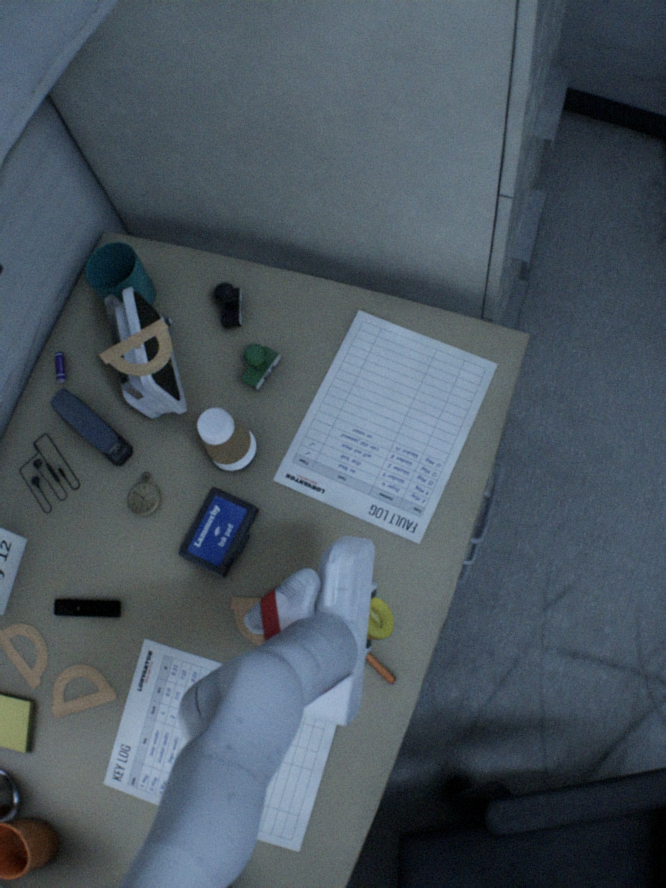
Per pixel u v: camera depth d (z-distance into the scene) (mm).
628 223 1955
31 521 1058
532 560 1695
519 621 1653
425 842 1125
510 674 1617
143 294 1112
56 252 1113
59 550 1039
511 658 1628
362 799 888
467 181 860
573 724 1562
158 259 1180
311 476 1034
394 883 1486
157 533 1032
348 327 1102
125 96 902
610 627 1623
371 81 750
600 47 1817
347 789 895
